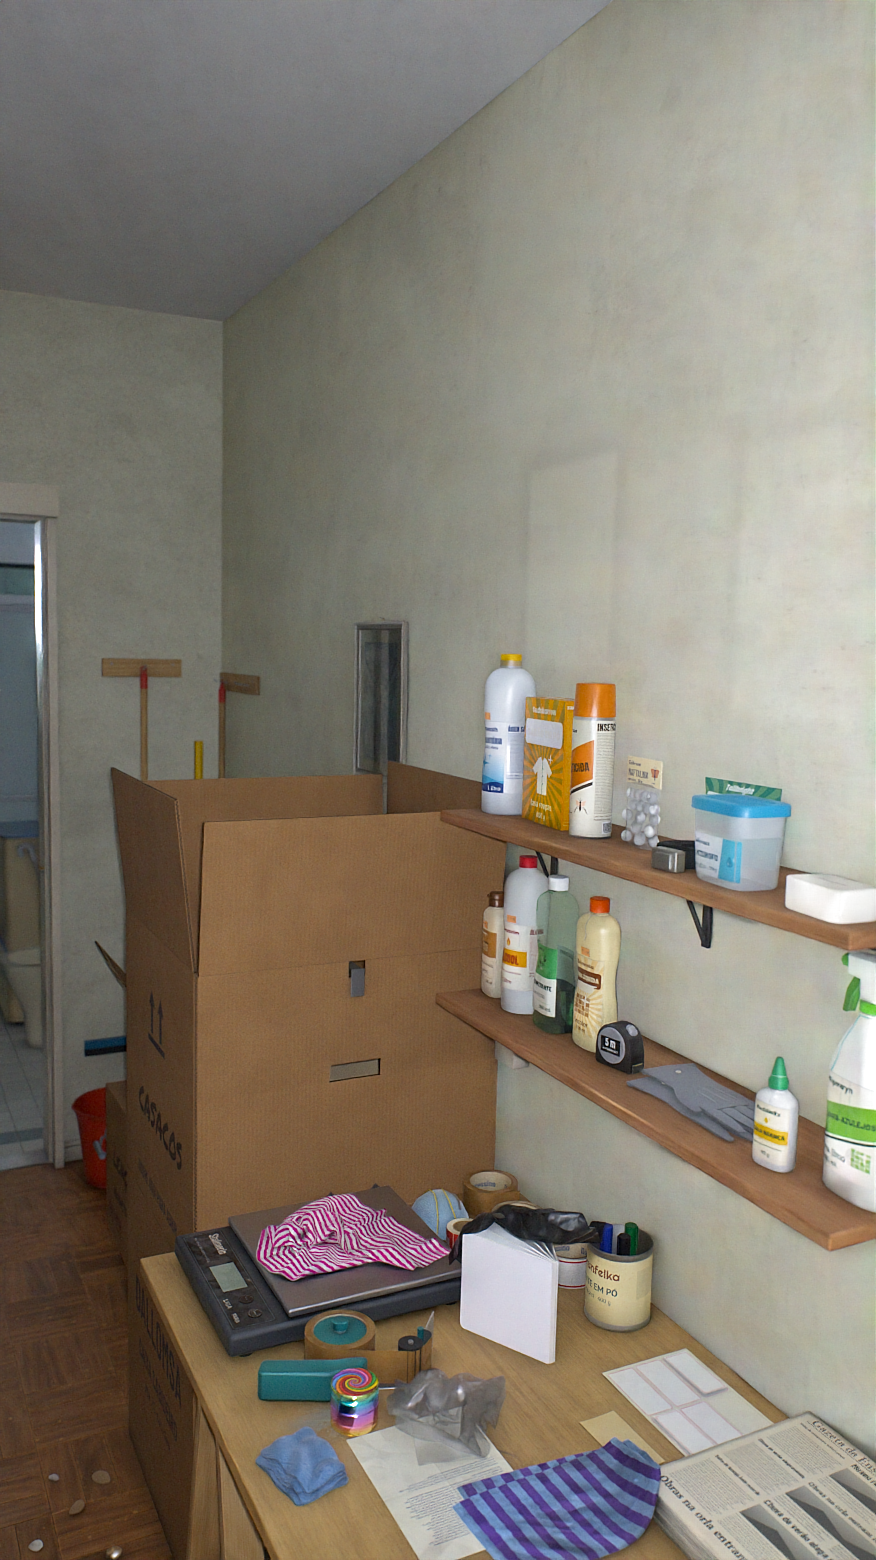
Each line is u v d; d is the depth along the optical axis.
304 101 2.304
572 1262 1.891
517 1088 2.299
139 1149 2.448
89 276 3.456
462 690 2.457
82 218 2.979
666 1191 1.880
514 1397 1.617
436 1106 2.259
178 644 3.972
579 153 2.016
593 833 1.797
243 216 2.936
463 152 2.386
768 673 1.638
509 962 2.003
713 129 1.707
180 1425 2.194
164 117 2.391
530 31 2.022
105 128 2.450
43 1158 4.004
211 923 2.006
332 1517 1.387
